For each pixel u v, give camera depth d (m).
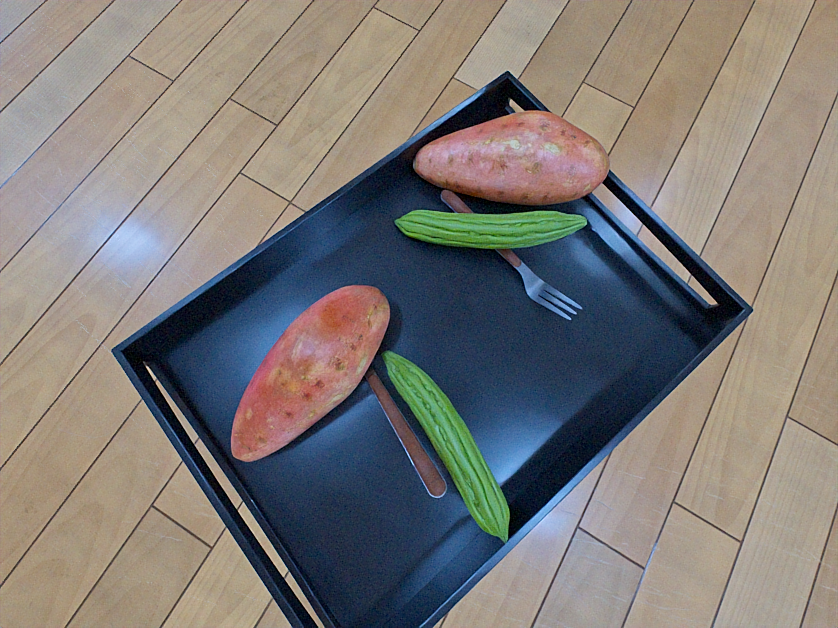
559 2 0.476
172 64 0.441
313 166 0.416
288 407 0.282
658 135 0.436
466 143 0.342
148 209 0.400
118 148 0.415
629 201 0.358
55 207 0.398
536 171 0.325
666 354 0.367
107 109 0.426
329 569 0.319
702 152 0.432
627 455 0.356
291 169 0.414
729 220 0.413
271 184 0.410
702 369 0.376
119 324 0.372
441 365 0.360
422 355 0.362
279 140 0.422
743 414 0.367
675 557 0.337
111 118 0.423
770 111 0.447
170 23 0.454
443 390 0.355
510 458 0.343
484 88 0.377
